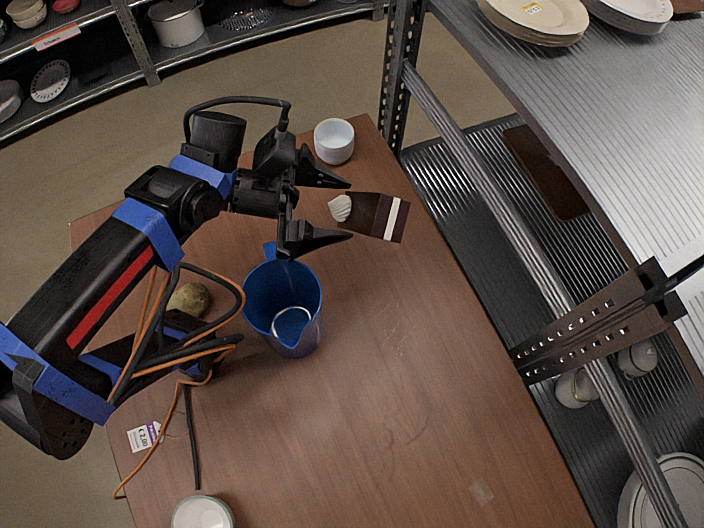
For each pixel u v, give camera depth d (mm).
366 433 632
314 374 667
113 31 1956
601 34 626
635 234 463
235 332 691
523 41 597
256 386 657
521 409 649
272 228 770
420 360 680
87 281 325
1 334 270
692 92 581
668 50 624
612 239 478
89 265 336
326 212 785
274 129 452
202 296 675
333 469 610
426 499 593
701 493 681
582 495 743
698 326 417
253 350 680
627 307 422
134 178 1703
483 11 590
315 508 586
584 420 802
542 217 994
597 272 936
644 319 415
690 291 434
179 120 1833
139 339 398
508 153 1069
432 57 2031
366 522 579
